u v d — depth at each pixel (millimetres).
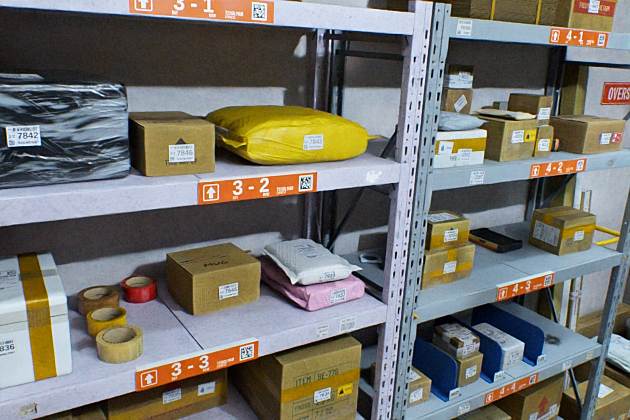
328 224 2226
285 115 1577
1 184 1162
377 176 1620
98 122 1236
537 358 2419
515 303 3022
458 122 1808
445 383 2192
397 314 1821
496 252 2431
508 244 2421
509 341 2422
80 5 1097
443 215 2106
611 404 2925
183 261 1698
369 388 2206
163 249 1901
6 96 1124
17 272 1391
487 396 2230
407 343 1888
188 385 1889
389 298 1782
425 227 1784
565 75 2785
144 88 1727
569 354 2539
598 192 3257
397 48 2205
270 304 1750
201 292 1635
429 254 1989
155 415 1848
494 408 2603
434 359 2226
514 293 2135
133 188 1249
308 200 2110
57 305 1282
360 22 1451
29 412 1256
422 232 1783
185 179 1338
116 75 1674
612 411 2952
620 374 3125
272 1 1307
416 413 2072
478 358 2256
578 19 2062
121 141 1276
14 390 1271
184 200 1321
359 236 2359
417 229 1767
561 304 3043
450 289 2033
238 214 2021
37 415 1268
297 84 2009
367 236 2383
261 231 2092
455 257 2065
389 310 1793
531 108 2102
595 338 3295
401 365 1899
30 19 1518
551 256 2421
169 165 1354
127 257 1841
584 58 2856
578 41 1947
